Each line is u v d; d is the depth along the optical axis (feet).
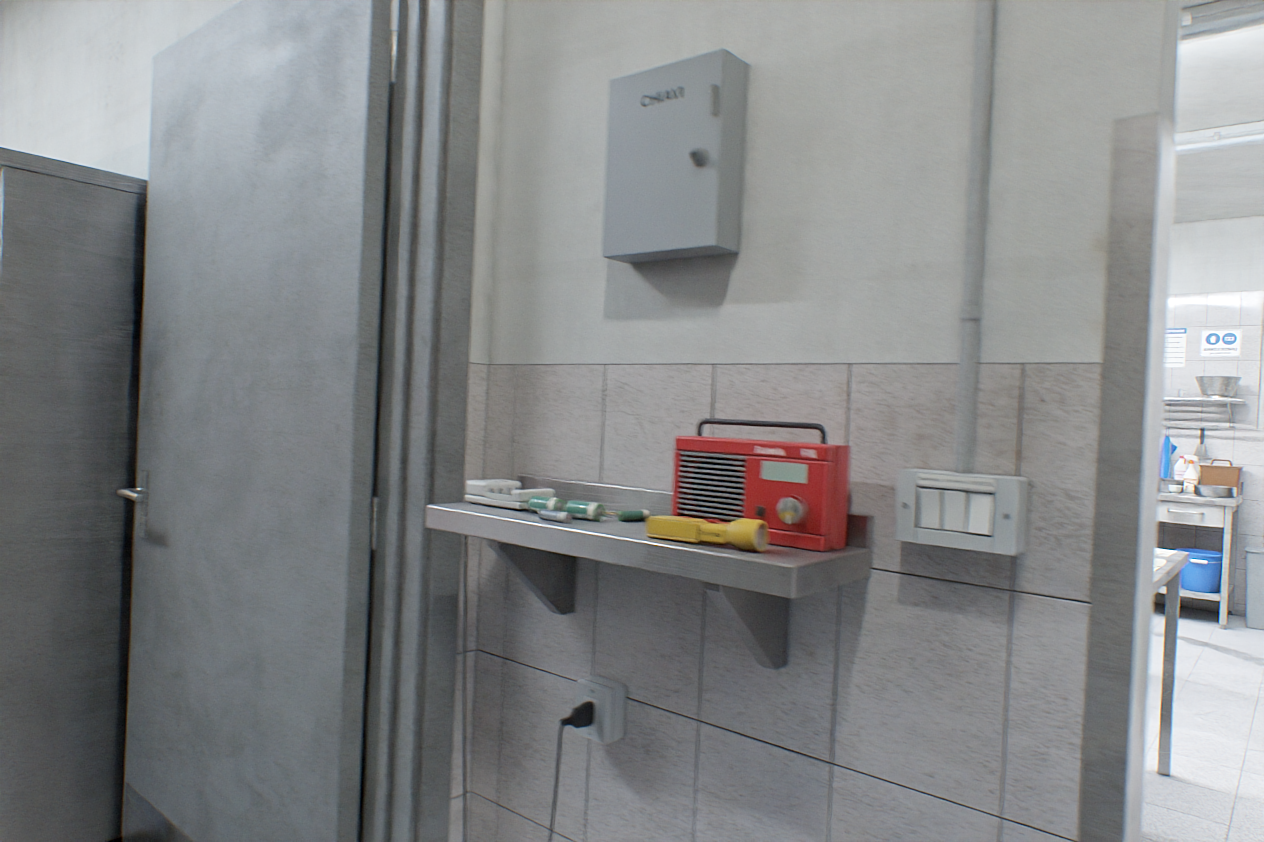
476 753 4.873
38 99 10.060
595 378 4.354
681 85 3.790
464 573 4.462
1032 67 3.048
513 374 4.745
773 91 3.725
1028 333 3.037
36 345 6.349
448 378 4.589
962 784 3.150
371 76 4.683
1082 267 2.931
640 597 4.138
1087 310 2.919
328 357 4.878
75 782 6.670
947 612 3.198
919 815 3.252
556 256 4.550
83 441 6.617
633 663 4.157
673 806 3.986
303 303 5.085
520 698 4.654
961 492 3.025
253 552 5.442
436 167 4.528
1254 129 14.102
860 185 3.458
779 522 3.311
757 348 3.749
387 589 4.660
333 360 4.841
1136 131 2.834
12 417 6.250
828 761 3.501
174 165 6.447
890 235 3.370
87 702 6.713
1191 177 17.281
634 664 4.153
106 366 6.722
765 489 3.354
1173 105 3.042
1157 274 2.876
